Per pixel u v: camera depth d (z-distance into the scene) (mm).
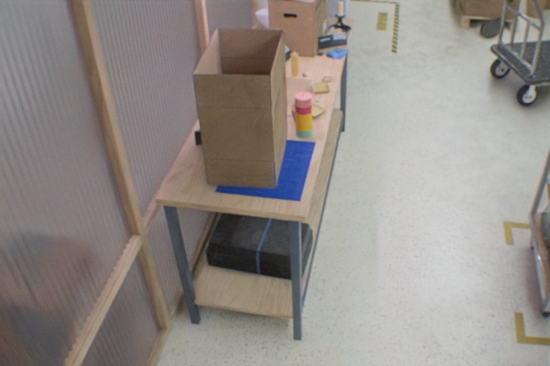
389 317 2775
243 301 2669
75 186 3689
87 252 2549
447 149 3863
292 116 2612
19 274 2205
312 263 2888
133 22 5866
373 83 4610
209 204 2198
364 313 2803
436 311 2787
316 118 2649
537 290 2846
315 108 2709
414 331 2698
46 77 4976
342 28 3437
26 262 2153
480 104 4318
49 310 2247
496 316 2734
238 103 2024
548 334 2619
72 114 4424
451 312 2775
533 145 3871
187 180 2320
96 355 2639
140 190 3632
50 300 2225
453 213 3352
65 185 3702
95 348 2672
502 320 2712
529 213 3059
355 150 3888
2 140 4180
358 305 2845
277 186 2268
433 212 3367
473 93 4453
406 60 4924
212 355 2637
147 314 2840
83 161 3909
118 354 2645
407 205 3427
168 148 3989
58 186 3696
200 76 1973
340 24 3352
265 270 2771
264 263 2740
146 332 2750
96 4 6403
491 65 4547
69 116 4403
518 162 3721
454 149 3861
